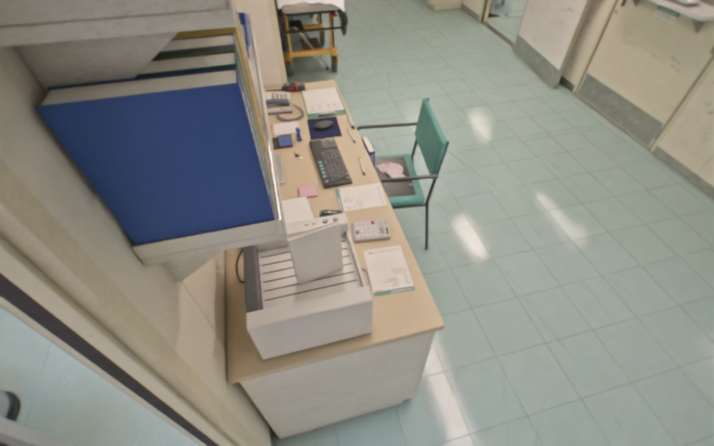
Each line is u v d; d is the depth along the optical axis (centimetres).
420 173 290.5
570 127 336.6
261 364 110.7
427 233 226.1
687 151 283.2
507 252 236.9
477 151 310.8
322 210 155.3
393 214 153.9
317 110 209.4
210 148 55.2
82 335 54.5
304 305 101.1
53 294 47.1
